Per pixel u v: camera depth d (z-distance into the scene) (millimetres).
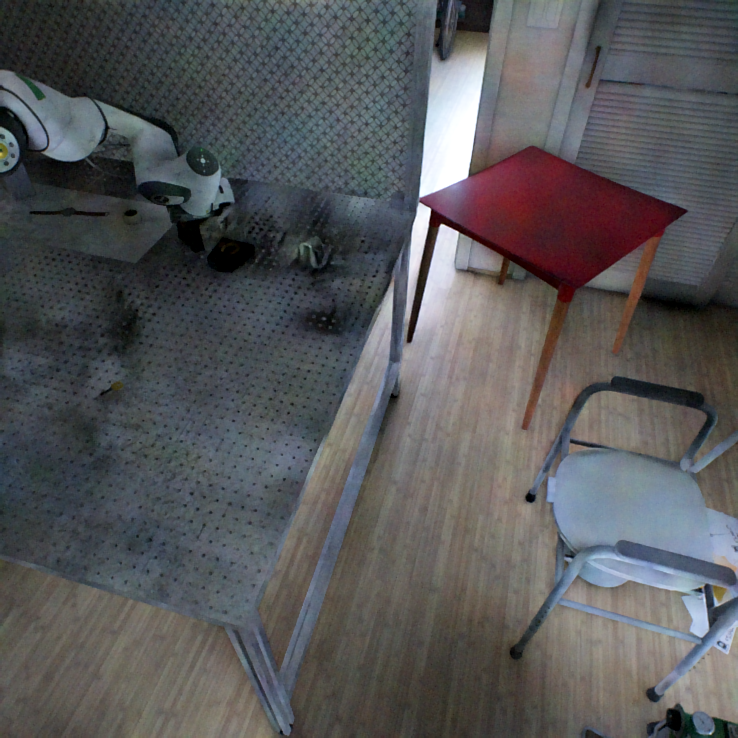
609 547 1164
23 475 1029
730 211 2402
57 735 1482
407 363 2457
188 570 908
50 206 1682
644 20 2028
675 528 1397
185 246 1548
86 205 1690
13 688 1557
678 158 2313
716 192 2365
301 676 1585
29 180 1687
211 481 1025
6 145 853
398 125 1559
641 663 1623
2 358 1237
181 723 1503
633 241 1874
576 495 1459
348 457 2106
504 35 2141
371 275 1467
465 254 2869
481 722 1514
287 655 1419
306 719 1513
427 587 1767
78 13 1584
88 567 909
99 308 1359
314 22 1432
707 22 1974
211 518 973
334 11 1401
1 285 1416
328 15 1411
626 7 2008
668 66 2091
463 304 2746
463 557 1837
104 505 988
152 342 1279
